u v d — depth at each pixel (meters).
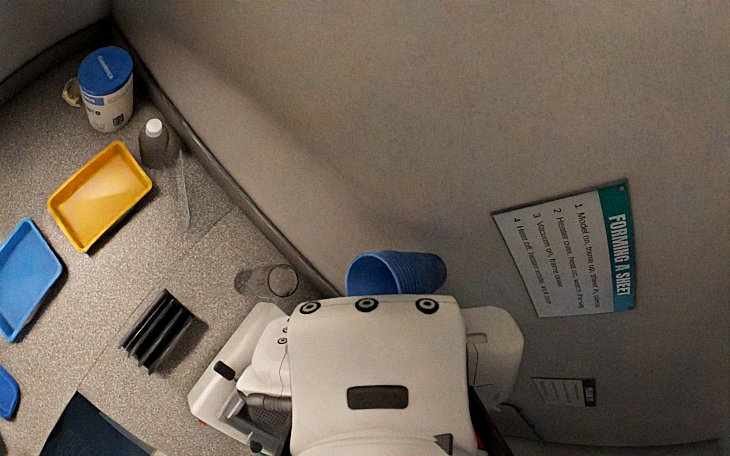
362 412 0.084
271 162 0.425
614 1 0.100
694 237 0.159
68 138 0.321
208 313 0.491
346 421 0.084
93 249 0.351
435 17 0.181
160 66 0.383
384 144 0.300
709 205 0.132
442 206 0.322
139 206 0.429
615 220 0.209
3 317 0.175
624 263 0.229
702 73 0.083
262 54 0.281
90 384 0.287
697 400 0.262
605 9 0.108
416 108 0.251
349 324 0.087
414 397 0.083
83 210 0.341
